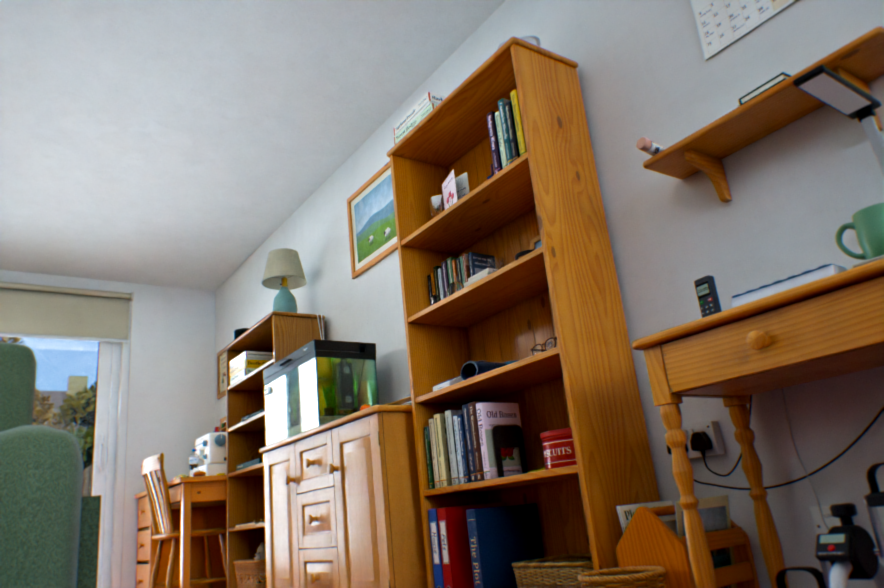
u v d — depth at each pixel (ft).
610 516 5.807
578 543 6.938
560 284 6.370
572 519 7.035
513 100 7.201
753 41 5.989
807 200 5.463
